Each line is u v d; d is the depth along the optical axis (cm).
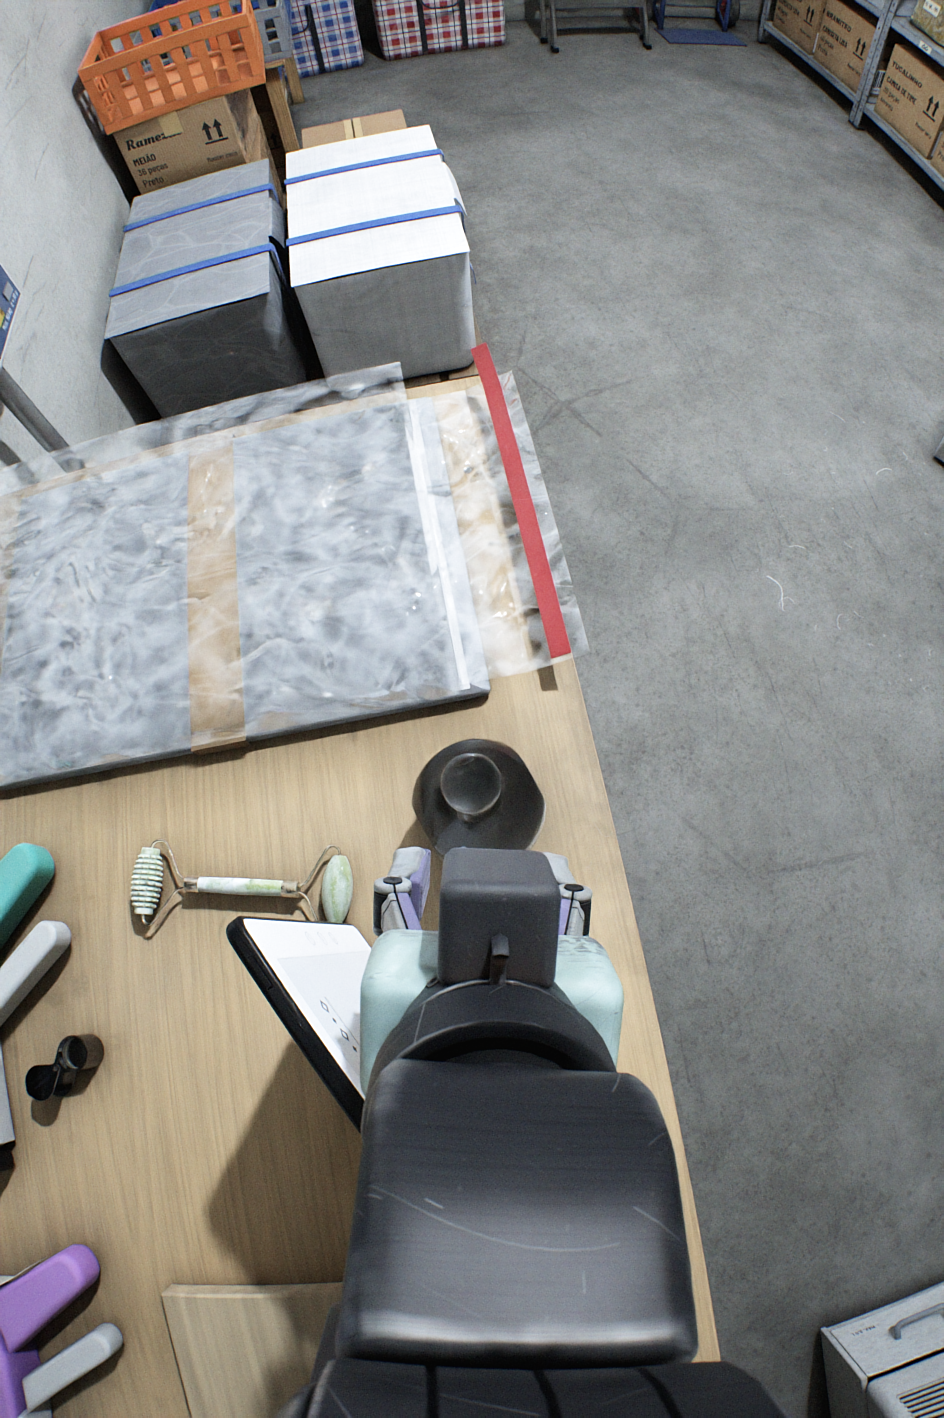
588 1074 9.0
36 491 55.5
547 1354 5.4
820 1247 98.9
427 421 52.9
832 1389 84.7
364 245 123.2
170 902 42.9
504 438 50.5
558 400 161.3
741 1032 113.3
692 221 183.3
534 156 199.7
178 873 42.3
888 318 166.4
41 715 46.9
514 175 196.0
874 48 172.1
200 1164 37.3
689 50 230.9
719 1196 104.1
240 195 133.6
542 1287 6.0
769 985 115.5
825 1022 112.4
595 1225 6.6
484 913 12.3
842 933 117.3
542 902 12.3
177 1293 33.2
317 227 126.7
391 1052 10.7
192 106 124.2
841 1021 112.2
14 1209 36.3
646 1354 5.5
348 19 213.9
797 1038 112.0
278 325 129.7
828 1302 94.9
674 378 161.6
